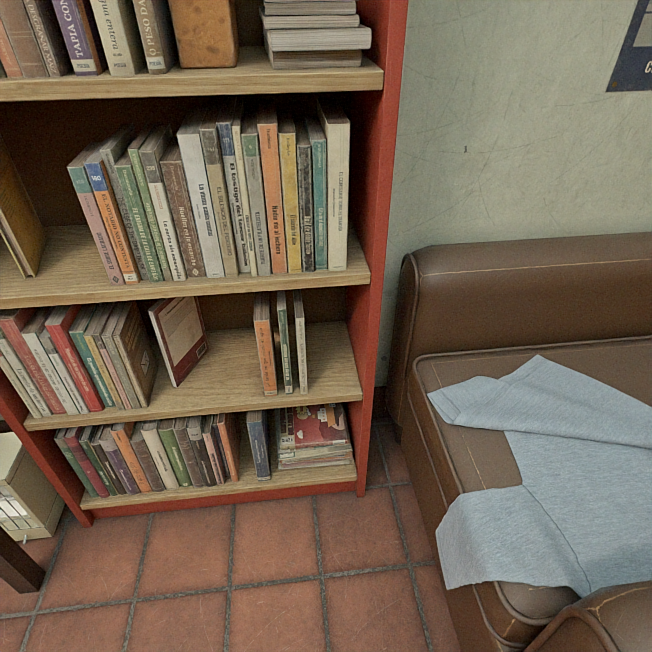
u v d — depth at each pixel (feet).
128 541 3.395
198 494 3.386
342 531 3.447
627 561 1.943
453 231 3.107
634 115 2.737
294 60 1.731
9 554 2.845
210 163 1.895
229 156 1.928
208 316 3.299
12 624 2.969
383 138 1.855
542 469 2.265
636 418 2.469
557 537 2.009
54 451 3.023
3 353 2.405
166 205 1.993
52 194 2.612
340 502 3.634
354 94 2.367
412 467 3.305
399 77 1.716
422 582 3.159
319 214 2.120
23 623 2.973
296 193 2.027
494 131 2.699
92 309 2.556
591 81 2.581
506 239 3.199
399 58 1.675
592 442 2.355
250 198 2.013
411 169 2.789
